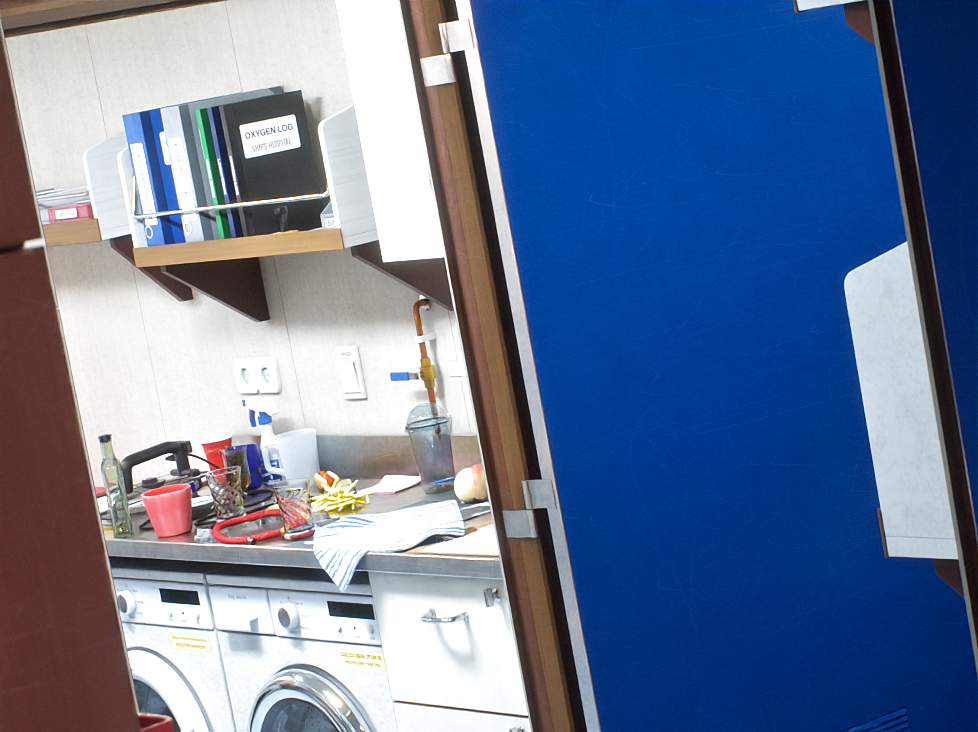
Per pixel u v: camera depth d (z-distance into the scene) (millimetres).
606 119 4813
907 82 2479
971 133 2436
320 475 6245
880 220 5170
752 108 4997
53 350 1311
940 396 2583
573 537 4772
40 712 1302
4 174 1296
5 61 1298
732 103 4971
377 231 5587
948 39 2433
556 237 4753
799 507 5058
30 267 1304
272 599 5674
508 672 5096
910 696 5211
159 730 1522
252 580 5718
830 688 5099
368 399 6234
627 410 4838
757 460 5002
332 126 5661
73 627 1315
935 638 5247
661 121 4881
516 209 4706
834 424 5106
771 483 5021
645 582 4859
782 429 5036
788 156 5045
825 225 5094
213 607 5849
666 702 4885
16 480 1297
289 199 5776
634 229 4847
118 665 1330
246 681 5821
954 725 5274
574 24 4775
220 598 5821
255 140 5986
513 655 5074
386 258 5584
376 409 6220
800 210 5060
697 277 4926
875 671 5161
